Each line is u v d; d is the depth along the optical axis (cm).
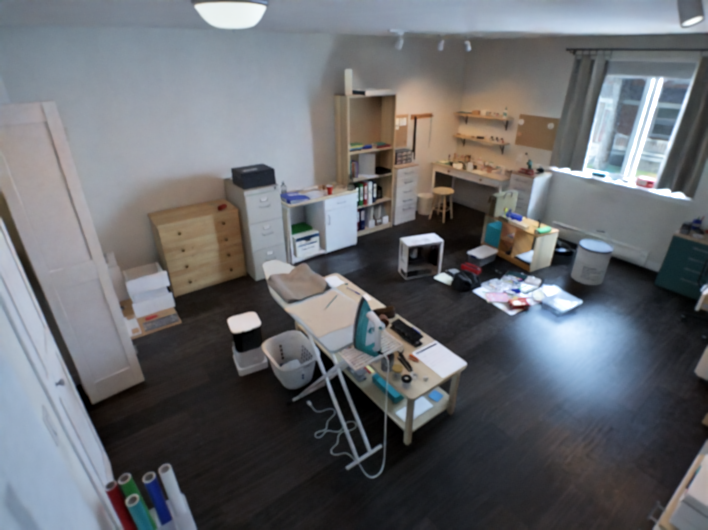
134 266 405.6
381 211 571.5
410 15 264.7
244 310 381.3
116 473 228.5
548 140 510.5
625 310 379.8
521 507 211.3
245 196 387.6
